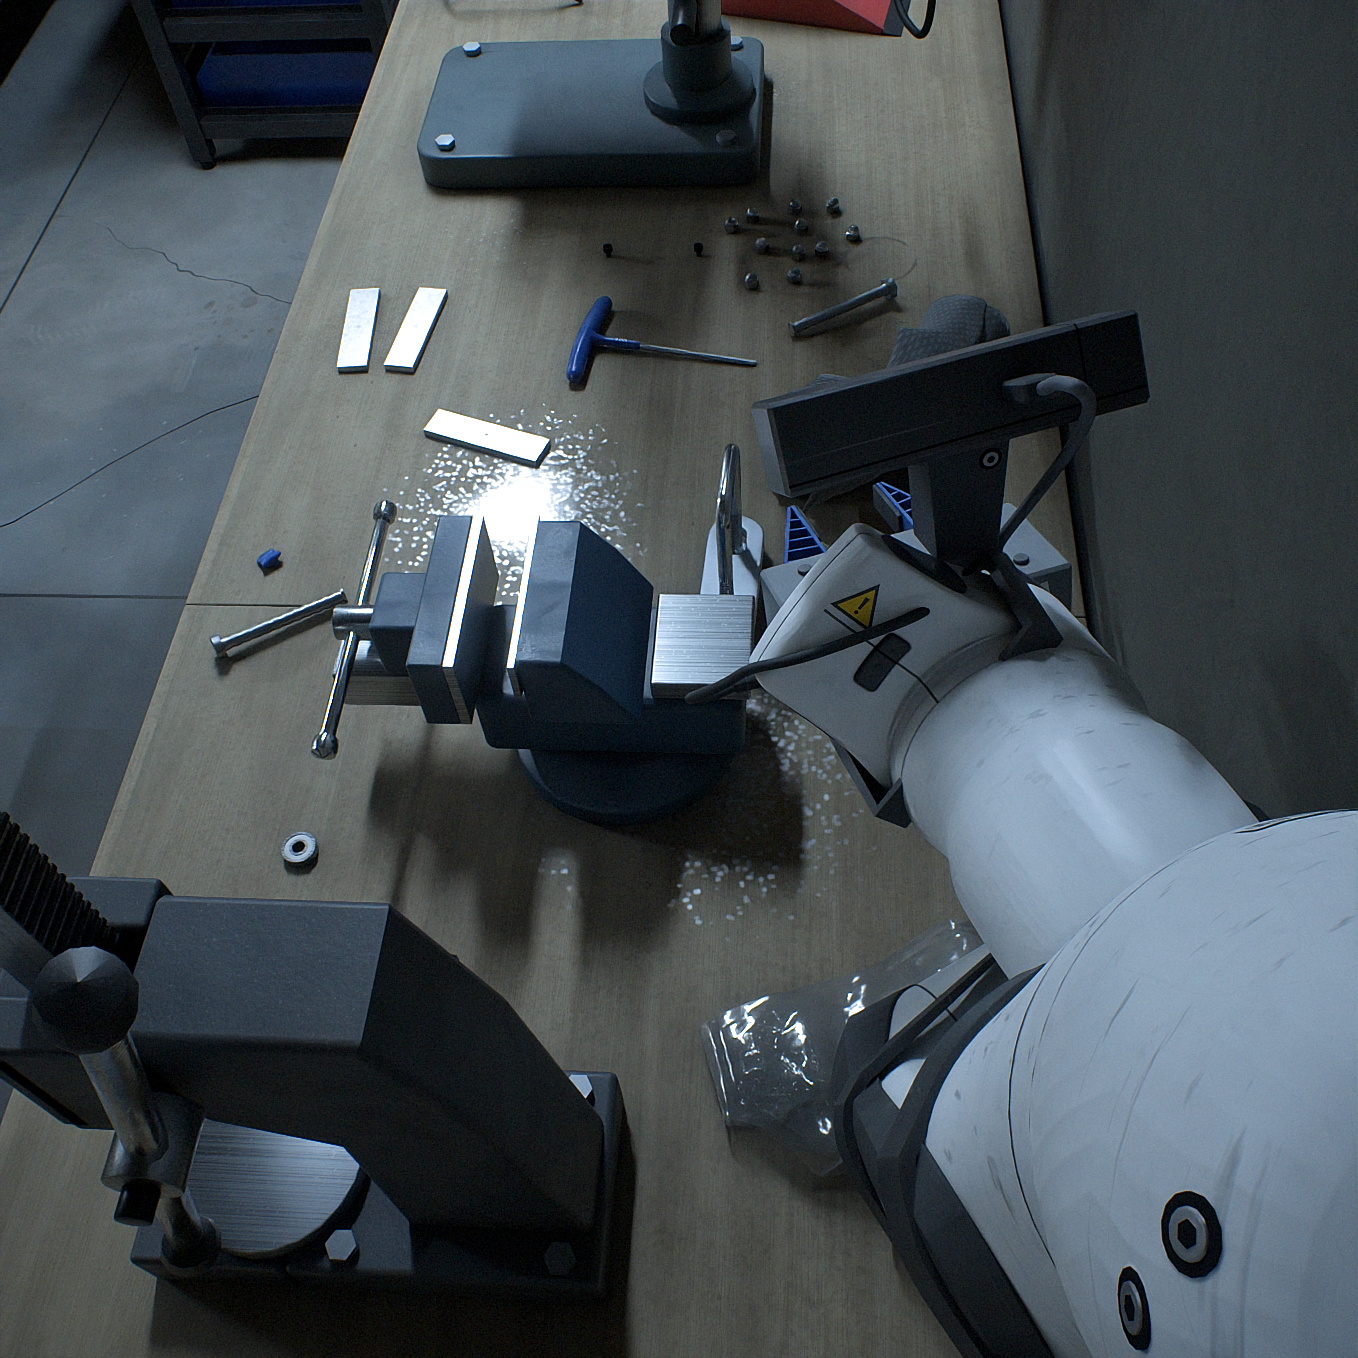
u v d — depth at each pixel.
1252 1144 0.134
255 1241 0.661
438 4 1.453
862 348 1.090
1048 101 1.124
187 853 0.852
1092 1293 0.164
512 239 1.203
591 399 1.075
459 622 0.762
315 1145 0.687
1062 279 1.050
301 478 1.042
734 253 1.172
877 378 0.415
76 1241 0.717
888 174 1.225
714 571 0.935
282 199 2.800
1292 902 0.160
